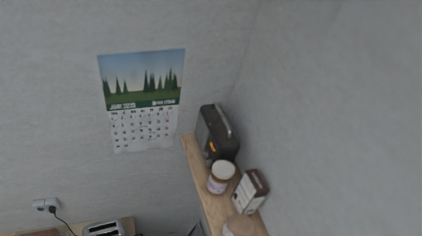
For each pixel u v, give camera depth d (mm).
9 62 714
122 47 726
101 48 720
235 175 921
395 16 369
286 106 634
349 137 470
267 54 682
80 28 668
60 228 1563
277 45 636
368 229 457
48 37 675
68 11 632
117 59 753
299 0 545
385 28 384
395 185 401
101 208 1491
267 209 787
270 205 767
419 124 357
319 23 502
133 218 1665
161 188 1403
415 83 355
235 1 669
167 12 667
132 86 837
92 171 1185
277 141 690
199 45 755
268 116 716
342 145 487
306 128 576
